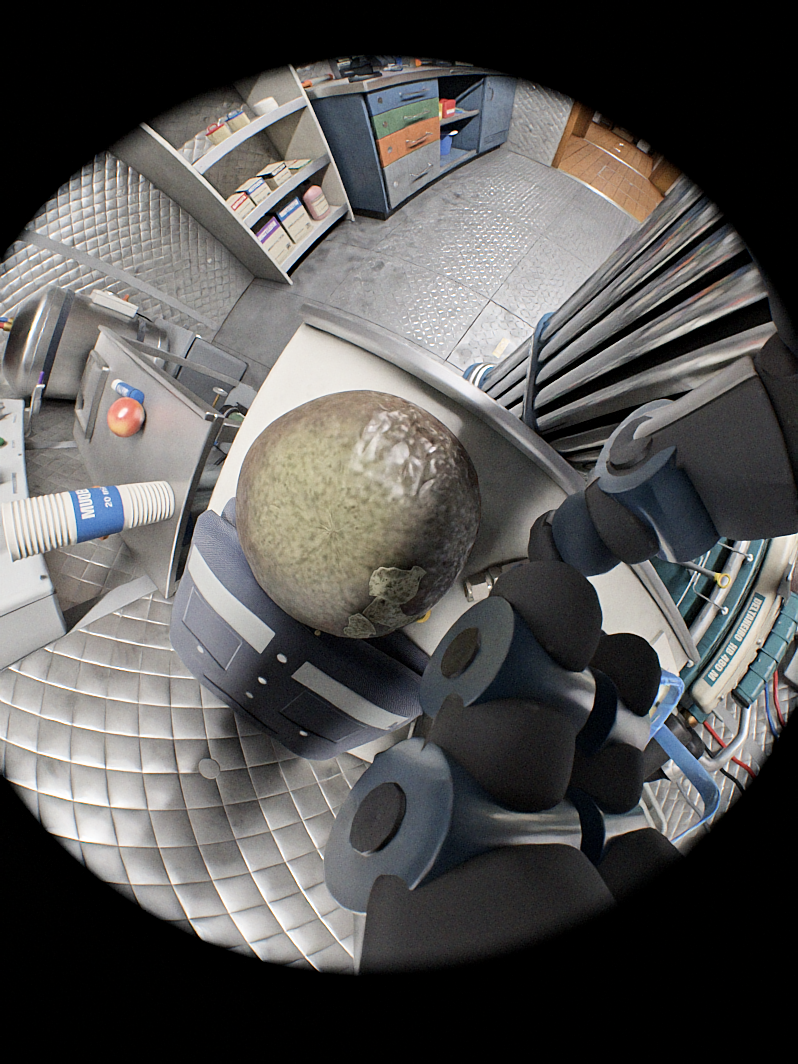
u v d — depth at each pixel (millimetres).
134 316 445
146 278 452
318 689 178
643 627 179
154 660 239
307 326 190
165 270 501
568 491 170
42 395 240
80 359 300
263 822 134
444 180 616
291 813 164
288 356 198
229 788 155
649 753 192
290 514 90
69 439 345
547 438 349
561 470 158
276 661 175
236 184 345
